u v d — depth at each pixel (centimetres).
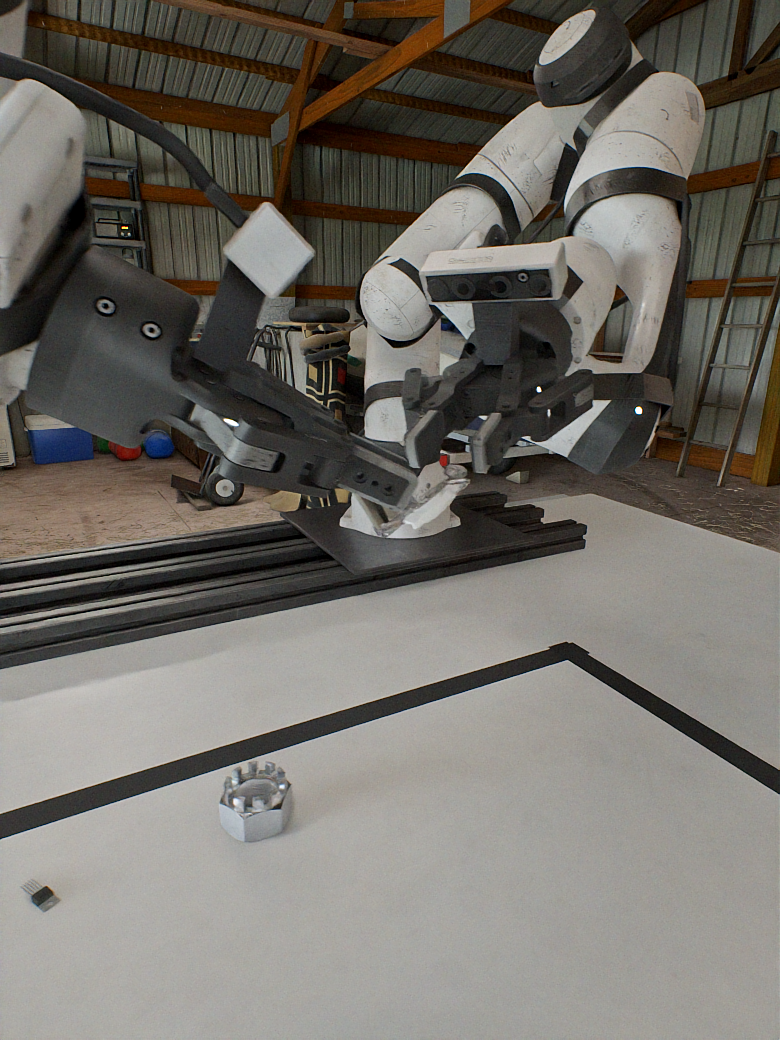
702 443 528.3
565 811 49.7
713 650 74.2
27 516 419.5
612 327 650.0
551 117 77.5
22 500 454.6
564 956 38.6
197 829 47.6
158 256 642.0
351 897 42.2
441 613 82.4
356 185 719.5
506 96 678.2
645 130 64.2
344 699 63.7
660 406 60.3
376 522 34.4
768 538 395.4
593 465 61.1
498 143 83.0
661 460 610.3
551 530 102.3
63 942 39.2
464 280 41.7
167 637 75.5
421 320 82.2
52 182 21.8
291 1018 35.1
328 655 71.9
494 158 82.7
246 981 37.0
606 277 55.5
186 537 97.4
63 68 553.4
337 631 77.4
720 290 544.0
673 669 70.1
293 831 47.5
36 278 25.1
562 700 64.1
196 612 77.7
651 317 61.8
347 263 737.5
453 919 40.8
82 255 26.0
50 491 478.3
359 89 498.3
